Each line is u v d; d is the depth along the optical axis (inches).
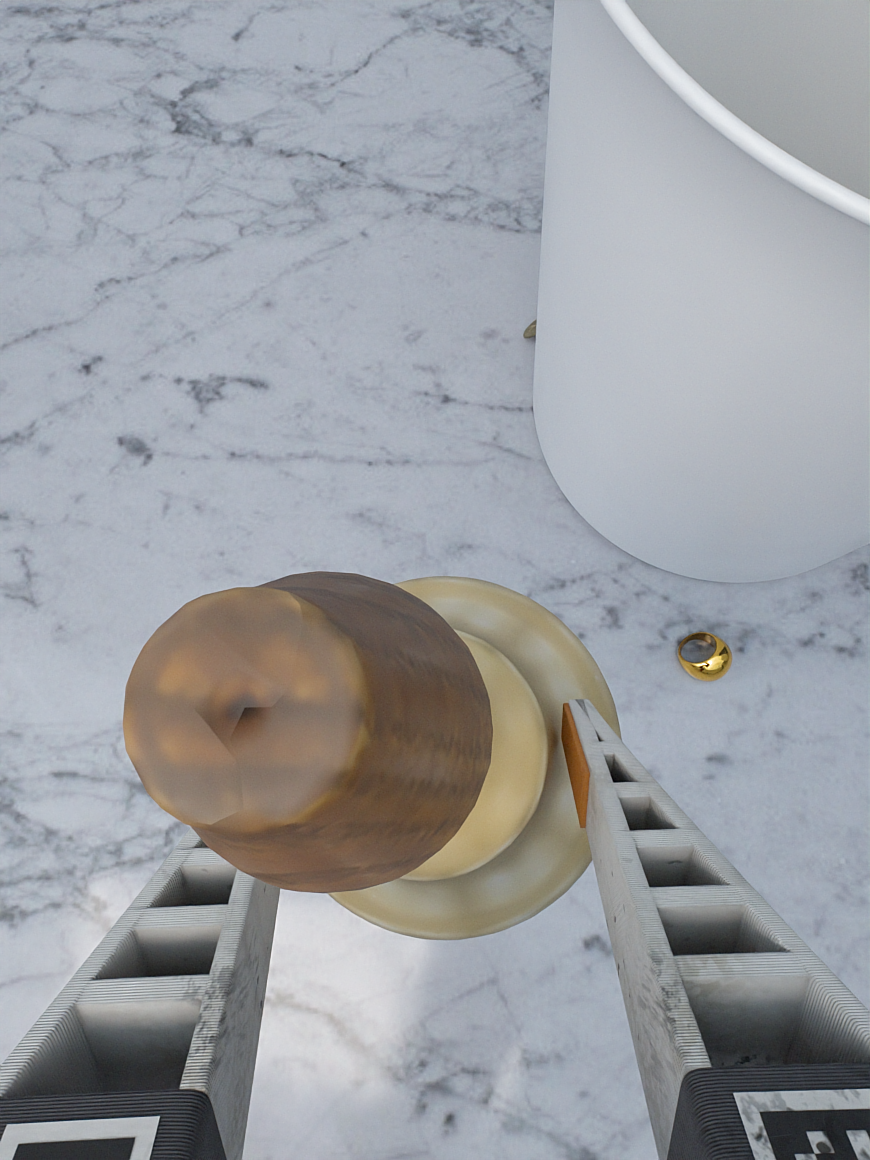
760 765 16.29
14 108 20.78
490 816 5.51
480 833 5.50
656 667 16.82
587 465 14.82
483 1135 15.00
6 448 18.62
